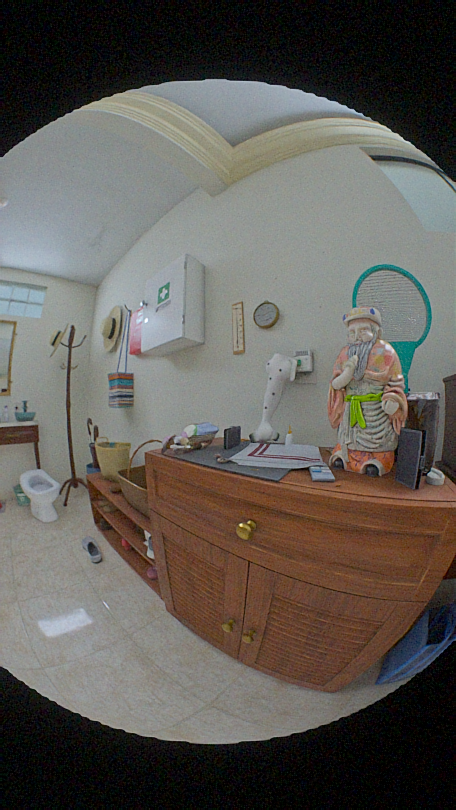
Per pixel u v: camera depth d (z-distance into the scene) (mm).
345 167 359
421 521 163
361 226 421
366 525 215
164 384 1099
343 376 330
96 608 567
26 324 1470
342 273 504
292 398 653
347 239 467
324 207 485
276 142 432
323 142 334
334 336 550
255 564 333
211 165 611
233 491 364
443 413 348
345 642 192
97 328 1901
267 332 699
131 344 1241
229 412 822
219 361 847
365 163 289
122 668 302
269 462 420
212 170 641
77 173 547
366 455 310
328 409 389
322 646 218
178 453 545
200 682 292
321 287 557
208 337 883
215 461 452
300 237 573
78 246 1283
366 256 440
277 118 284
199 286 856
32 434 1368
